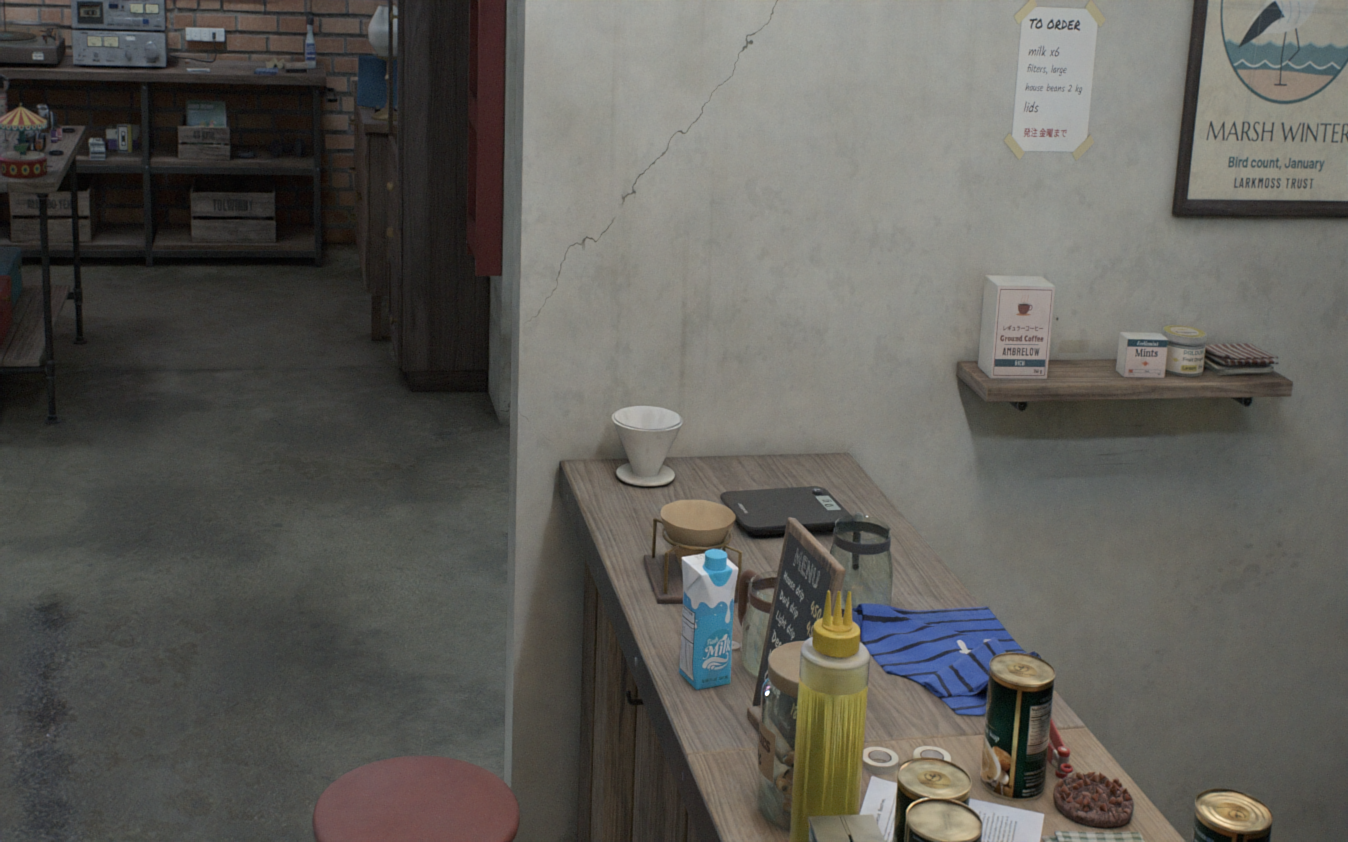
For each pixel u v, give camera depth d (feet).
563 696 10.424
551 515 10.141
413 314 21.968
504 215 20.675
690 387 10.156
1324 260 10.930
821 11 9.816
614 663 9.361
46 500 18.205
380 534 17.884
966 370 10.356
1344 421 11.239
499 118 20.429
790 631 7.106
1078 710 11.282
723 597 7.449
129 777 13.258
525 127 9.583
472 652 15.533
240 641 15.469
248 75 26.732
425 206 21.688
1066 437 10.800
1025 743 6.753
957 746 7.192
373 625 15.921
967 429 10.631
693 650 7.491
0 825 12.554
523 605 10.231
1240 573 11.325
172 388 21.792
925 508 10.690
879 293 10.292
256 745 13.810
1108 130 10.387
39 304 22.257
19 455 19.356
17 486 18.515
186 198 28.410
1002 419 10.670
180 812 12.850
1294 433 11.173
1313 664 11.623
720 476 9.963
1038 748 6.778
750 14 9.726
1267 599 11.419
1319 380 11.124
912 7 9.933
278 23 28.147
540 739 10.455
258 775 13.393
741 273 10.066
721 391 10.206
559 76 9.562
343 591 16.559
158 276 26.660
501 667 15.297
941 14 9.982
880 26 9.915
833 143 10.012
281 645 15.443
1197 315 10.814
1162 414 10.919
